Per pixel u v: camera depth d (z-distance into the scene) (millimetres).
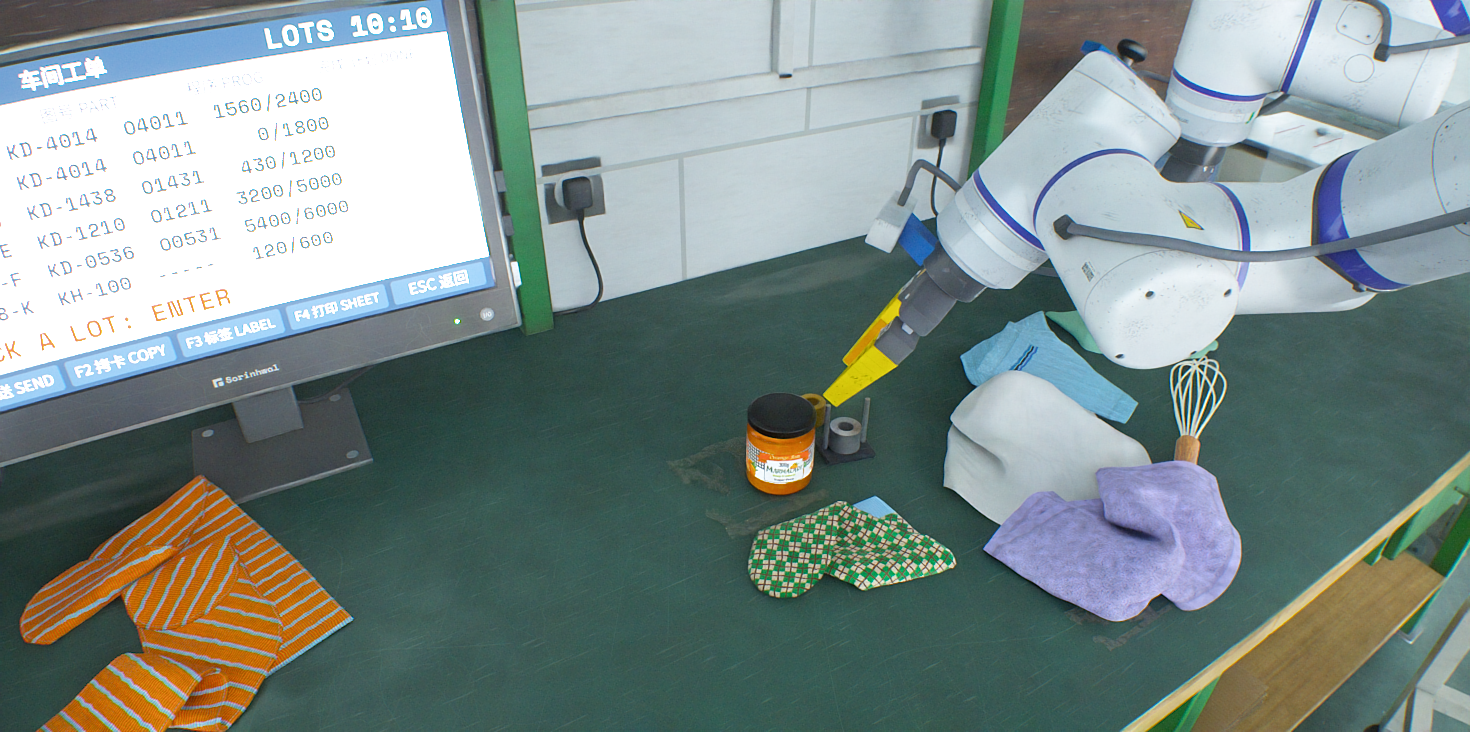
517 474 828
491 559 731
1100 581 670
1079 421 847
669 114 1059
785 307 1122
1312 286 564
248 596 679
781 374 983
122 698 578
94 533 745
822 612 684
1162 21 1400
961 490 791
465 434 883
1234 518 775
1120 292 541
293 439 863
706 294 1153
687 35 1021
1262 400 941
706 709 607
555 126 991
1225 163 1490
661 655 647
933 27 1206
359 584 704
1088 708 604
